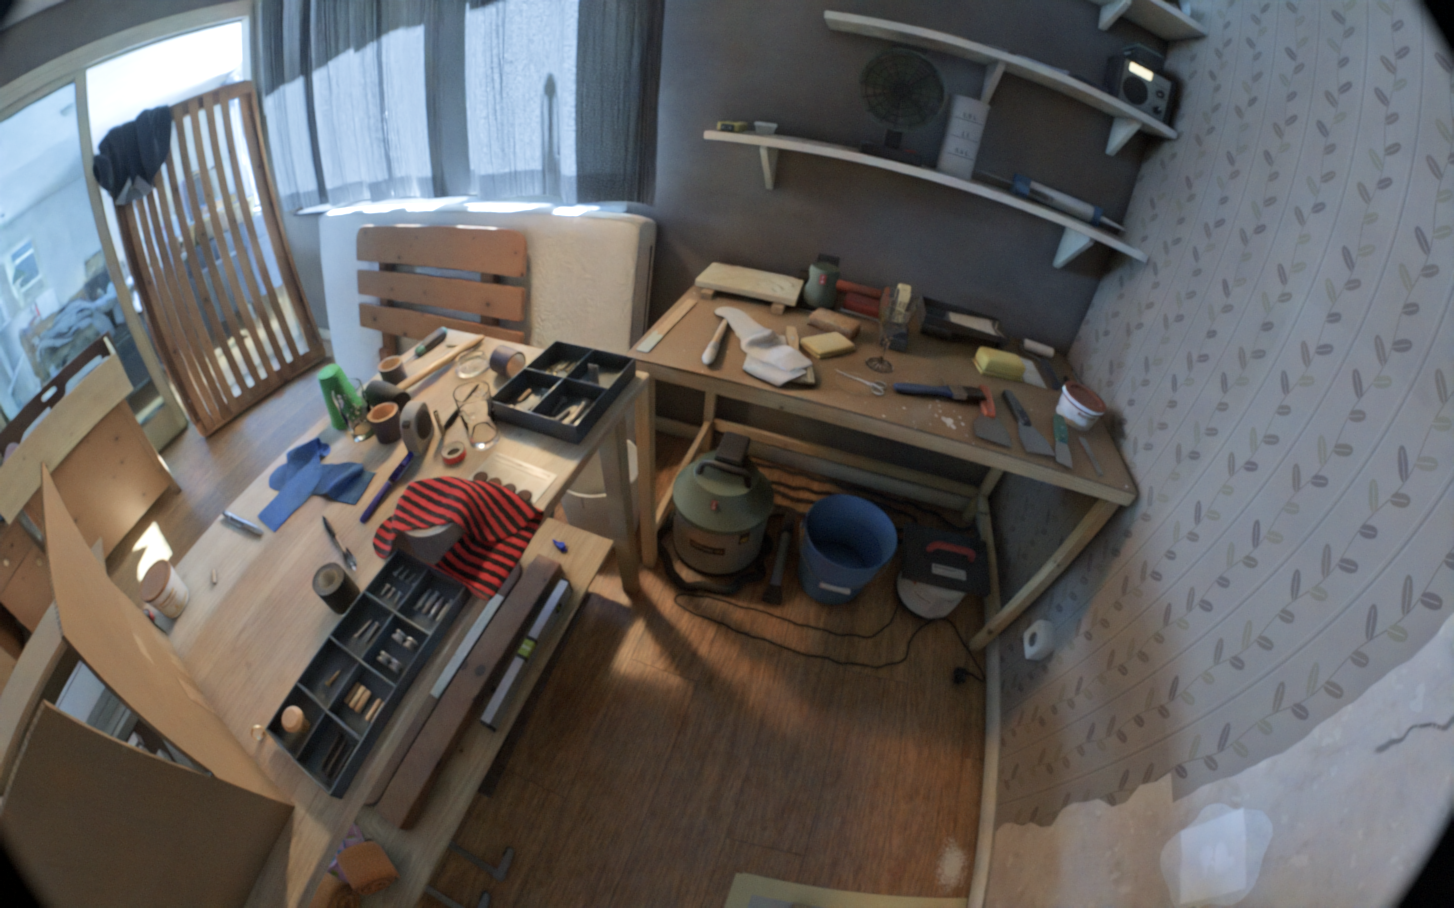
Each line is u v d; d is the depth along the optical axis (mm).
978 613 1330
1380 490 158
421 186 1346
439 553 522
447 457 655
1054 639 897
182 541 1075
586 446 721
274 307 1762
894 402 873
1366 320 184
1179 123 584
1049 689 836
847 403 854
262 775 249
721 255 1379
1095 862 408
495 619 945
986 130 916
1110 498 755
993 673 1119
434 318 1472
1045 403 944
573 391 804
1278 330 379
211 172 3488
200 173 1121
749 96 1053
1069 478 765
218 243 1358
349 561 489
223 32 1322
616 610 1278
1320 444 281
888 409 853
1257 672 301
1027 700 905
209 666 318
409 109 1170
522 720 889
